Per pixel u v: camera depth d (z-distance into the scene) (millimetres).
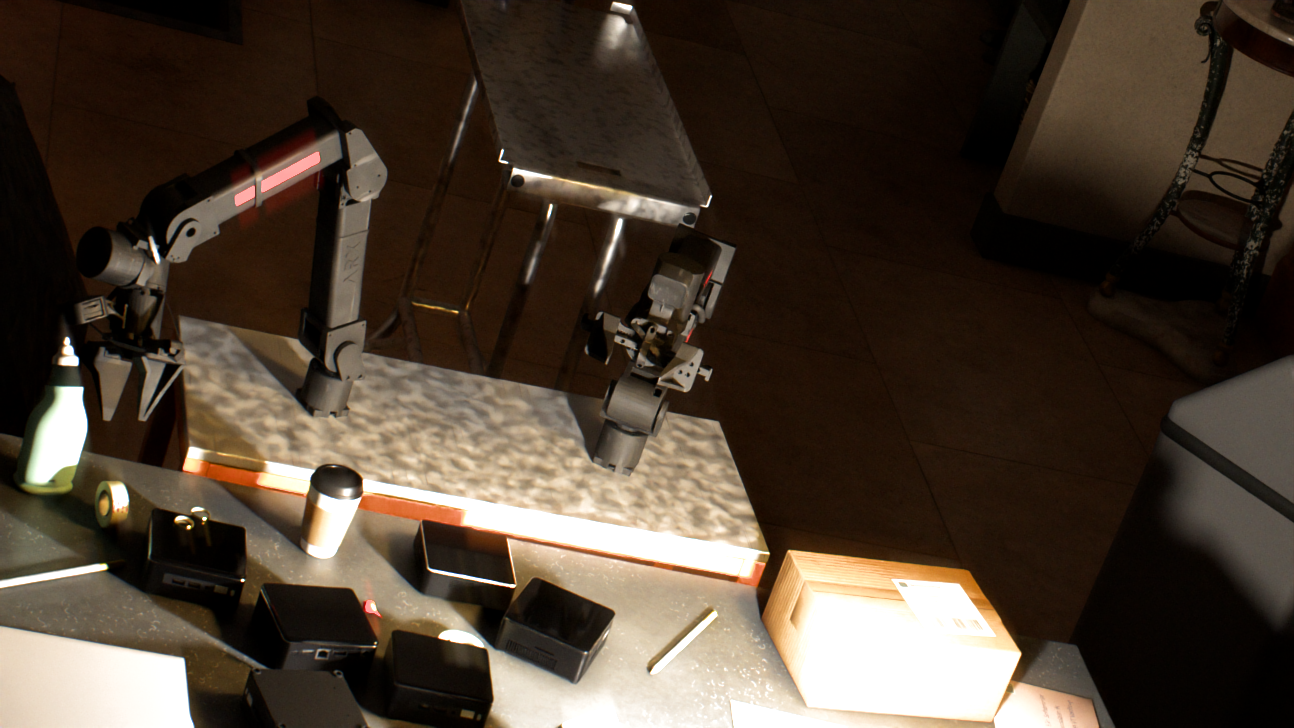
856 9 8781
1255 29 6859
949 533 5971
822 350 6555
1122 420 6766
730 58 8035
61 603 3295
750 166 7385
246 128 6548
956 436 6392
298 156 3593
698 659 3685
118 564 3399
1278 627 5149
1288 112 7416
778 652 3768
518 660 3538
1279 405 5118
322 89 6892
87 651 3180
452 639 3495
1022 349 6938
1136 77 7282
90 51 6621
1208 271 7530
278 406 3830
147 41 6785
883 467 6138
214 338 3932
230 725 3204
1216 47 7071
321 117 3638
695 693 3610
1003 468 6328
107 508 3479
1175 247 7501
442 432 3925
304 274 6010
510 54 4961
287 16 7219
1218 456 5193
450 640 3429
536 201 6745
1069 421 6662
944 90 8399
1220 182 7454
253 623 3404
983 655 3732
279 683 3227
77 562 3382
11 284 4682
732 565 3934
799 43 8337
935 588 3830
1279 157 7259
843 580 3767
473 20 5043
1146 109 7324
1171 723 5282
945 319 6943
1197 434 5222
